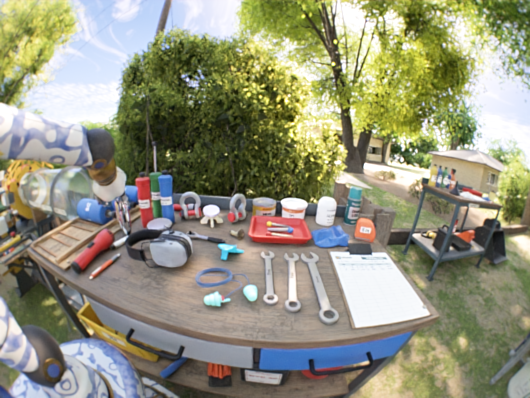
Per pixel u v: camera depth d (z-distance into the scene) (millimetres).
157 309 311
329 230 655
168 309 319
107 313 301
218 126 2581
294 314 350
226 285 421
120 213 510
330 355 303
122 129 1996
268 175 2342
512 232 2046
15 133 67
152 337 309
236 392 476
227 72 2252
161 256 427
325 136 2867
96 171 242
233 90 1968
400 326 288
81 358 187
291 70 2269
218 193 2672
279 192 2411
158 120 2397
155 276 406
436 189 1416
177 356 277
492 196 1209
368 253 568
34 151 106
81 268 325
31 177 576
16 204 529
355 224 811
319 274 484
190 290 386
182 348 300
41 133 109
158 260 432
